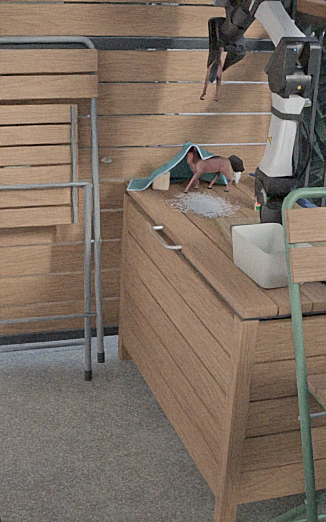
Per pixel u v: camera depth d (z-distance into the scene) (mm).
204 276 1905
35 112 2286
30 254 2502
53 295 2573
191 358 2024
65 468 2102
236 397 1779
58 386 2474
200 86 2467
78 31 2299
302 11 2379
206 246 2007
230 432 1811
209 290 1887
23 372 2538
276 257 1757
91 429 2274
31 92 2256
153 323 2296
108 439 2234
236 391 1773
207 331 1910
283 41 1840
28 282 2533
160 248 2194
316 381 1598
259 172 2023
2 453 2143
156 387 2310
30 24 2252
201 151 2332
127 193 2453
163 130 2484
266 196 2018
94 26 2308
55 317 2382
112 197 2514
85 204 2348
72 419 2314
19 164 2301
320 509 1992
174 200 2320
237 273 1863
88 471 2096
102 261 2581
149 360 2356
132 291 2472
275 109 1938
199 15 2385
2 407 2348
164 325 2206
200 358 1965
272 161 1982
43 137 2306
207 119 2513
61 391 2449
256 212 2263
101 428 2282
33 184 2289
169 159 2524
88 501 1984
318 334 1792
